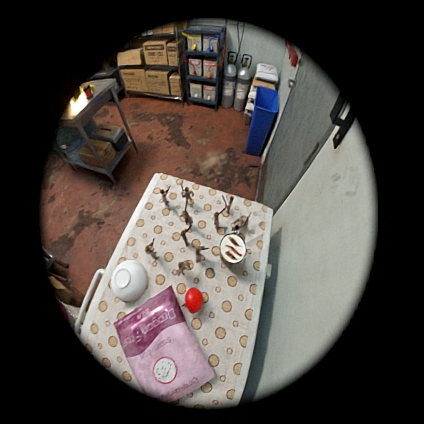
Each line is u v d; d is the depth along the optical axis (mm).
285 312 487
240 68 2139
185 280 553
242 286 548
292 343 388
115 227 1543
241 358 449
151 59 1982
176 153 2008
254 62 2010
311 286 391
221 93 2497
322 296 335
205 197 708
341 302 267
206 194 715
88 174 1847
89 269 1349
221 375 427
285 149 996
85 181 1798
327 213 402
